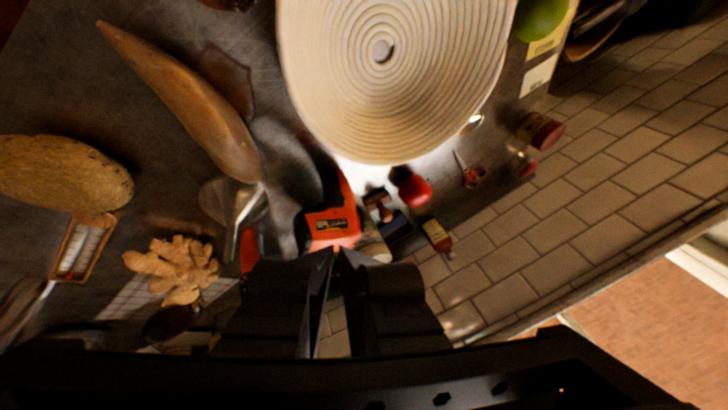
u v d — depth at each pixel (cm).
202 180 25.3
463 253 53.3
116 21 12.7
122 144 18.6
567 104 58.6
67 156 14.5
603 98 53.5
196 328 63.1
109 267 29.9
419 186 35.8
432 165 40.8
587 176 46.3
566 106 58.4
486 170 48.7
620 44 59.1
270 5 15.5
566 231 43.2
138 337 53.7
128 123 17.6
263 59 18.3
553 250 43.0
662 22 45.3
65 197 15.9
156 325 40.7
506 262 46.8
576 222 43.0
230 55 17.1
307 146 27.7
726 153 34.0
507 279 44.9
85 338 36.4
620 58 56.6
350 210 24.9
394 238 60.1
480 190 58.5
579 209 43.9
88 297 33.3
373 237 40.7
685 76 44.5
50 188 14.9
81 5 11.5
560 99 60.7
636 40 56.7
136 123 17.9
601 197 42.6
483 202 56.1
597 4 36.9
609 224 39.4
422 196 36.3
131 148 19.2
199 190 26.2
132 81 15.5
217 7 12.1
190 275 30.3
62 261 24.9
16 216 19.0
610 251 37.2
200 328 64.2
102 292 33.7
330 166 31.9
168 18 13.7
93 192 16.7
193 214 28.7
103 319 40.4
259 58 18.1
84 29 12.3
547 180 51.1
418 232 61.8
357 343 7.4
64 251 24.0
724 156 33.9
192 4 13.7
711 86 40.4
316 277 6.8
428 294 52.3
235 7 12.2
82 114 15.6
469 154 42.6
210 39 15.7
